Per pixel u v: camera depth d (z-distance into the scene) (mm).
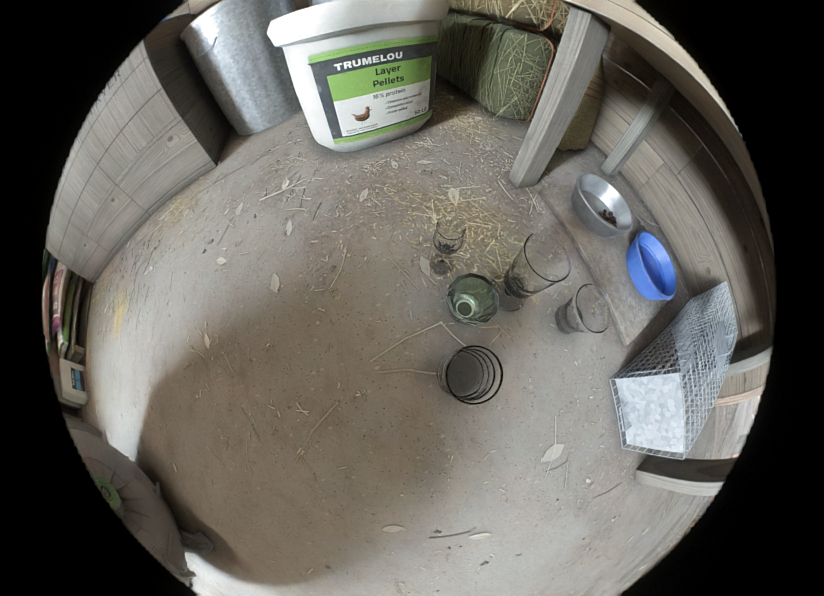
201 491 249
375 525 265
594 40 121
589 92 366
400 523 267
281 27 177
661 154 348
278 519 255
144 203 480
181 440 291
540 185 509
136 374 333
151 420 293
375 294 411
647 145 387
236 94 460
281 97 572
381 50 295
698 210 289
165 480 232
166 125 323
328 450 316
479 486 290
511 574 194
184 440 292
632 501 214
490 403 342
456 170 518
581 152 587
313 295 412
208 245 465
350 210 478
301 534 246
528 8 205
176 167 482
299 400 346
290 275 427
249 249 453
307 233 461
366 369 366
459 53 536
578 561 171
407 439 325
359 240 450
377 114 448
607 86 392
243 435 316
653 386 230
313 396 349
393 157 540
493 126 606
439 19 266
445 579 206
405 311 399
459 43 494
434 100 671
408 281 418
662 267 380
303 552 226
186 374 350
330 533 253
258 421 328
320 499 281
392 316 396
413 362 369
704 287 325
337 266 431
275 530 242
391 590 192
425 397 349
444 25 480
